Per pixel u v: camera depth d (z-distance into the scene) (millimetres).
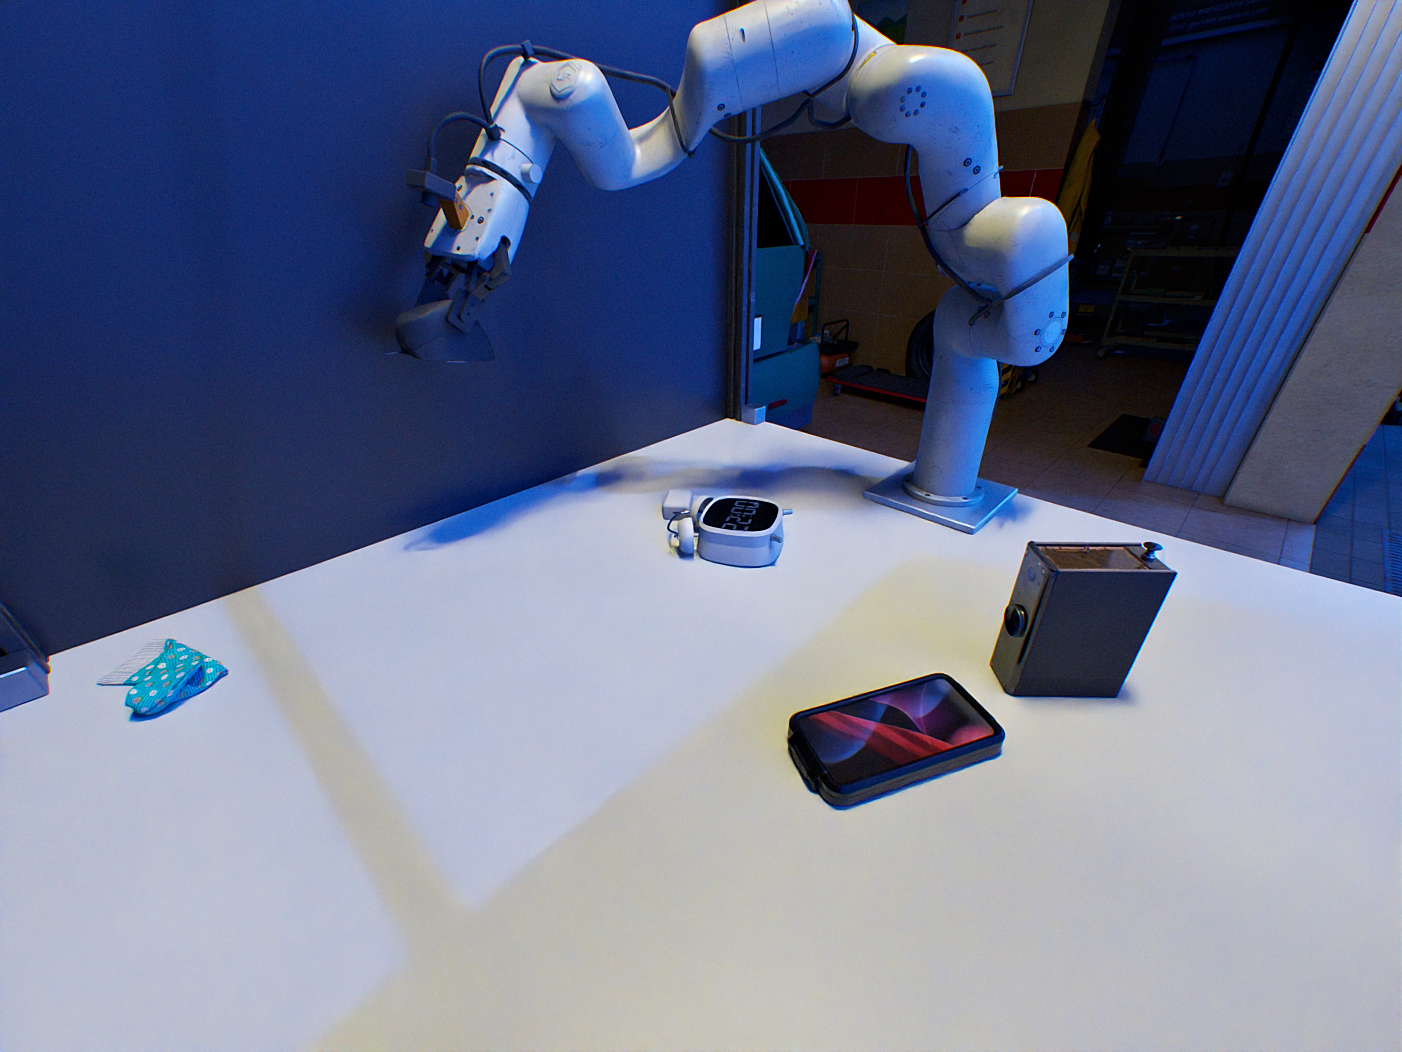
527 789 474
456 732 526
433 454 843
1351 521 2435
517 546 816
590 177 707
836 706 526
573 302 925
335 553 790
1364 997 353
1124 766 490
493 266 676
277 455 703
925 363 4088
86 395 575
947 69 580
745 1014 341
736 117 1016
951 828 442
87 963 371
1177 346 4597
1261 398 2440
